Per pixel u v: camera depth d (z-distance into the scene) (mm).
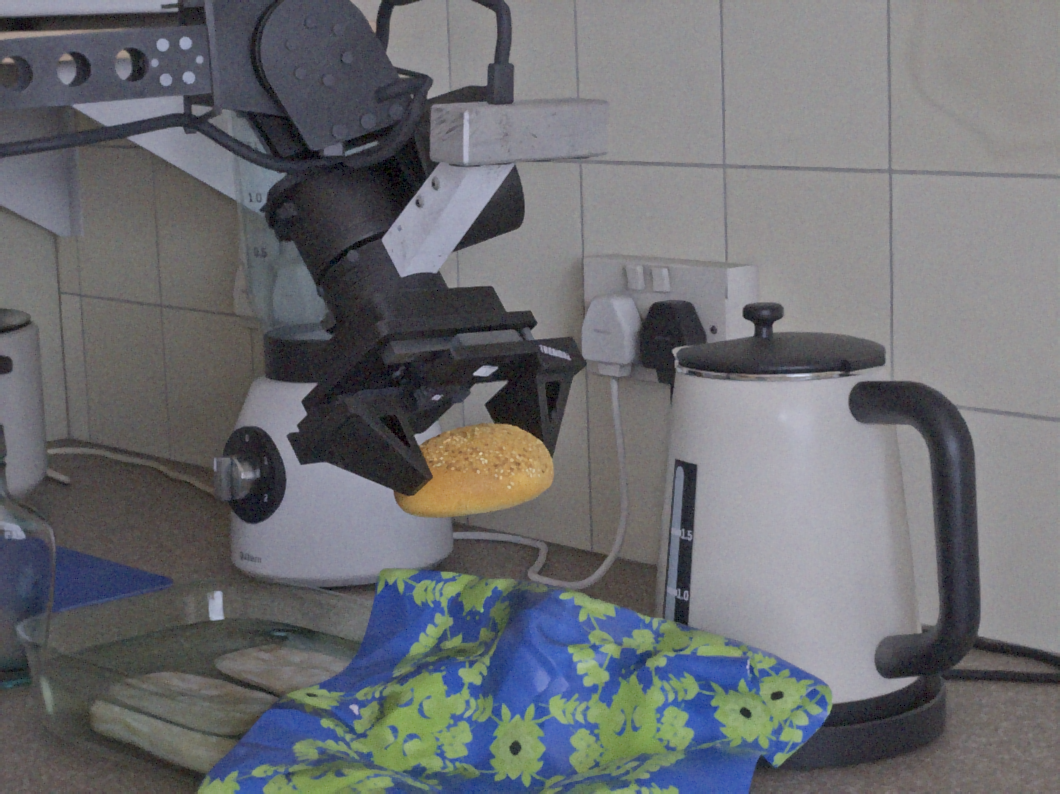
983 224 1455
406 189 1142
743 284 1596
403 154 1141
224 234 2107
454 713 1165
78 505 2030
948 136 1467
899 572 1283
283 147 1166
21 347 1950
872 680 1267
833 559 1255
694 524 1277
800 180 1567
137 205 2213
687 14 1627
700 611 1275
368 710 1177
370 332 1063
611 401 1674
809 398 1249
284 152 1167
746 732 1105
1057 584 1449
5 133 2254
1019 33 1416
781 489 1251
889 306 1522
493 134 1018
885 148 1507
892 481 1282
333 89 1097
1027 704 1355
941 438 1211
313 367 1107
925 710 1281
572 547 1797
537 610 1179
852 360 1250
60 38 1059
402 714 1161
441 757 1148
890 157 1505
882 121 1506
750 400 1253
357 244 1113
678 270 1619
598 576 1652
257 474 1681
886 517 1274
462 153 1010
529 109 1031
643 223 1689
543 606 1184
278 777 1073
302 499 1673
